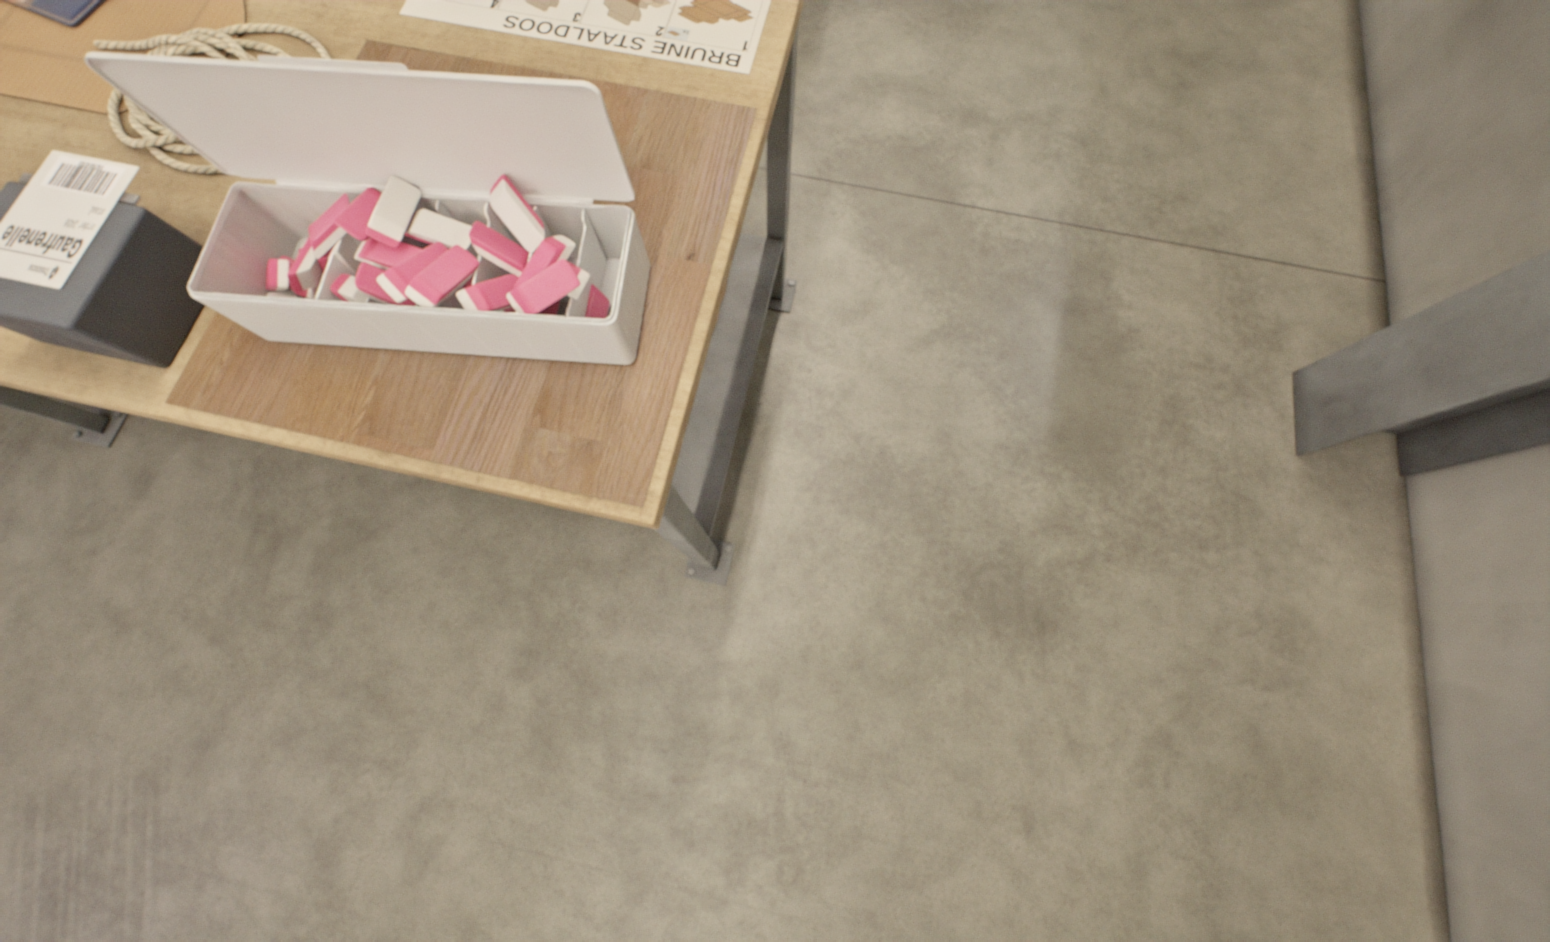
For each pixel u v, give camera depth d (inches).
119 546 50.76
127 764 45.87
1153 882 43.86
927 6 69.50
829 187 61.94
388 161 16.92
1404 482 52.88
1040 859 44.26
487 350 18.85
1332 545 51.21
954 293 58.31
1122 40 68.08
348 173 17.56
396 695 47.40
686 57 23.23
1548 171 46.88
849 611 49.44
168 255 18.54
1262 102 65.49
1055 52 67.50
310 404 18.90
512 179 17.28
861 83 66.06
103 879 43.65
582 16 23.84
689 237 20.78
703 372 45.02
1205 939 42.84
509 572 50.26
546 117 14.89
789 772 45.90
